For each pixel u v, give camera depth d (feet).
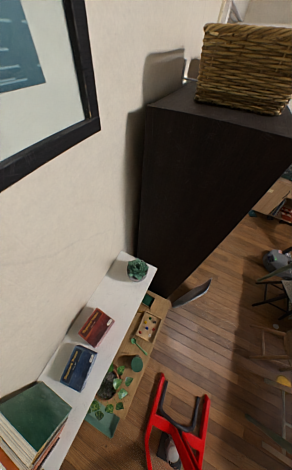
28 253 0.779
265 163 0.898
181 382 4.288
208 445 3.525
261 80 0.840
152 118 1.030
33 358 1.208
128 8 0.689
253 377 4.334
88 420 3.146
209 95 1.012
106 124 0.923
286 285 4.611
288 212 7.998
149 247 2.438
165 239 2.061
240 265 6.574
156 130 1.080
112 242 1.855
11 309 0.806
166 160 1.222
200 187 1.251
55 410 1.149
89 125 0.711
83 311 1.796
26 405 1.030
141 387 4.215
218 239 1.583
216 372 4.424
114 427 3.160
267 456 3.393
